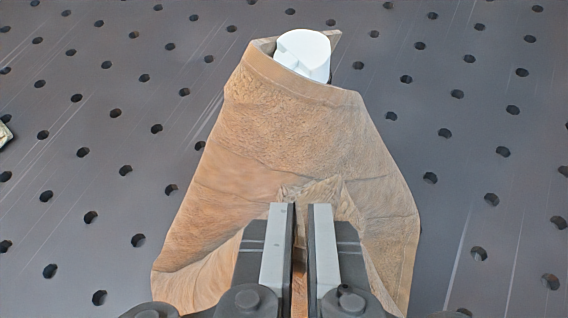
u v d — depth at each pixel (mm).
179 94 424
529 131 371
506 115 382
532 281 304
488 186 346
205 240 278
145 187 365
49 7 506
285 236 101
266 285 86
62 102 424
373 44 440
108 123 406
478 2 464
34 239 346
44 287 324
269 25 466
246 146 202
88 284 323
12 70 453
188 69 438
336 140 222
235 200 241
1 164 388
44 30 485
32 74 448
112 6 500
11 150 396
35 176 379
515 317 292
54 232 348
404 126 383
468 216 333
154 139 392
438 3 468
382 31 450
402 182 300
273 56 203
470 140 370
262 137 199
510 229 325
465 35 439
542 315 292
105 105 418
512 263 312
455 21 451
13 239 347
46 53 464
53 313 313
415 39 440
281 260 93
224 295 81
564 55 416
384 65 424
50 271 340
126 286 320
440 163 360
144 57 451
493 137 371
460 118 383
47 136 415
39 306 316
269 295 81
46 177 377
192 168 373
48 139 400
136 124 403
